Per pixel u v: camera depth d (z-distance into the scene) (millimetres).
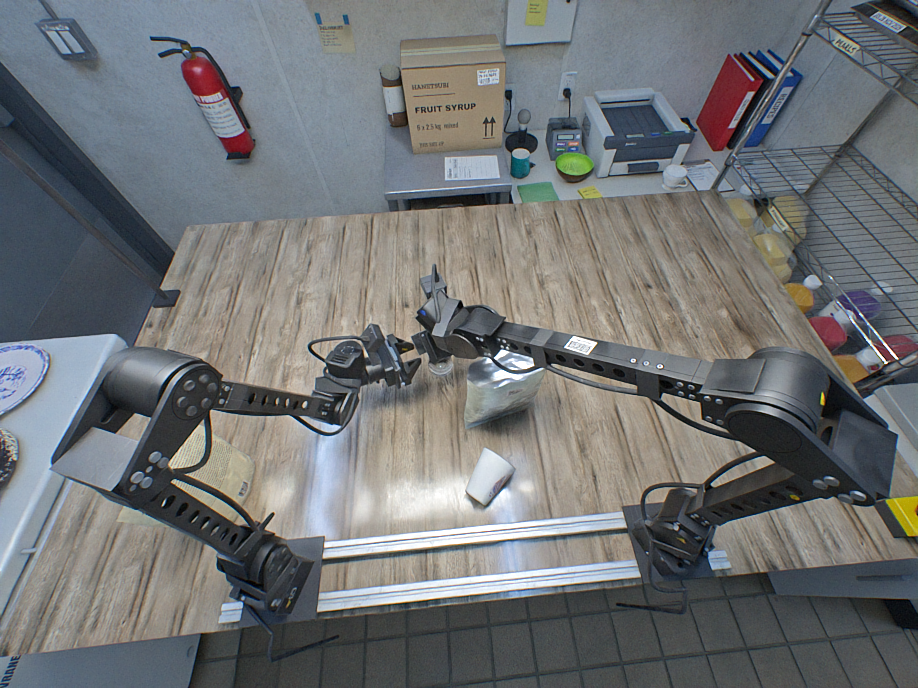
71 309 1787
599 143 1643
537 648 1419
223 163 1922
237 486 829
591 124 1709
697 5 1572
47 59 1518
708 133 1840
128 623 752
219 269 1246
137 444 371
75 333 1796
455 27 1551
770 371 359
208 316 1146
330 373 779
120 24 1449
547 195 1638
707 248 1269
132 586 784
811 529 824
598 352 483
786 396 339
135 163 1883
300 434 948
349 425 959
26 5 1386
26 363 1090
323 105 1743
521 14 1475
